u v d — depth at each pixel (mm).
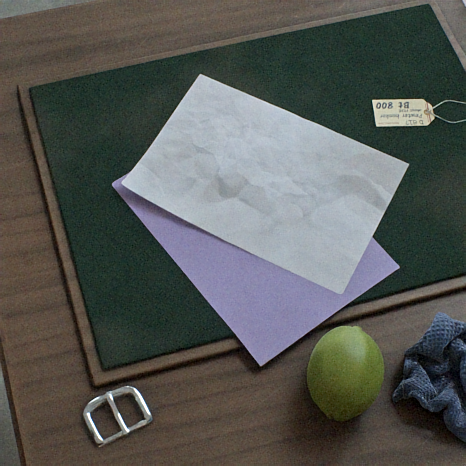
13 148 924
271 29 1006
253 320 834
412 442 799
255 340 827
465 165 920
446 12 1027
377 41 990
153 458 785
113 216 879
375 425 805
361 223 884
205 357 824
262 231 876
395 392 814
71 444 788
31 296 850
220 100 945
